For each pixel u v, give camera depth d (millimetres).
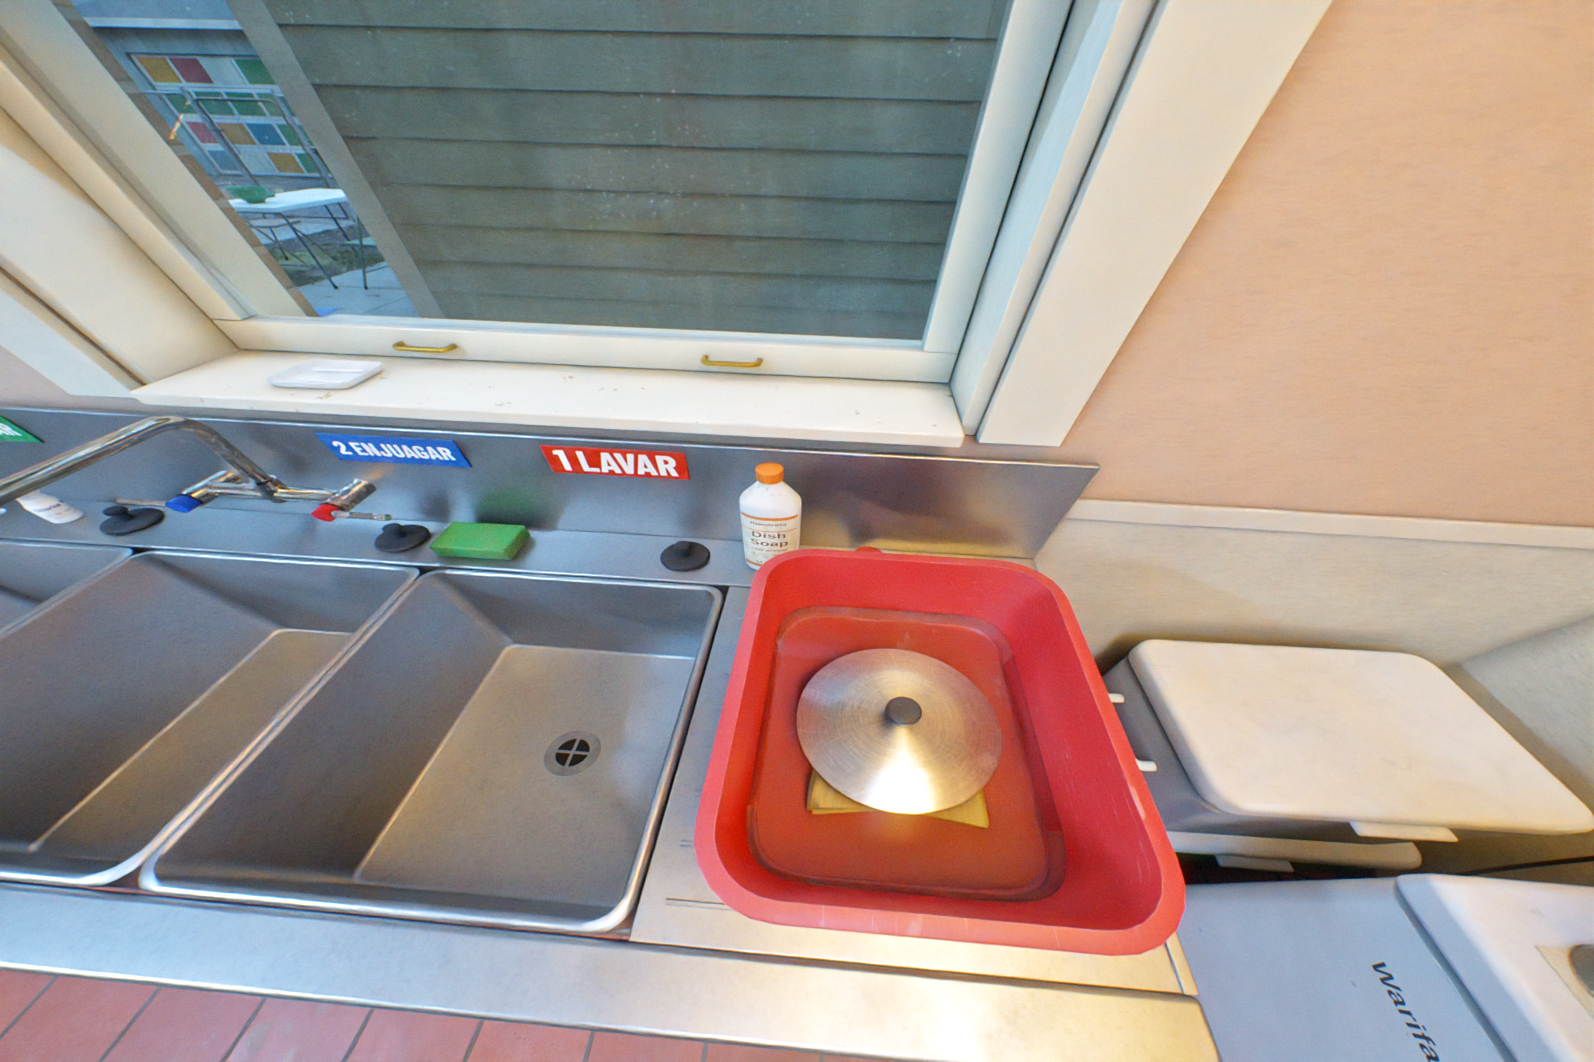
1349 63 323
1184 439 577
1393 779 704
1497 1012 434
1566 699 822
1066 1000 379
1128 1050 359
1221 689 812
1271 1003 634
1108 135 351
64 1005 932
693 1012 370
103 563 768
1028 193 441
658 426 579
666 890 430
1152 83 326
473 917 410
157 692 764
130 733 738
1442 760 726
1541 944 446
